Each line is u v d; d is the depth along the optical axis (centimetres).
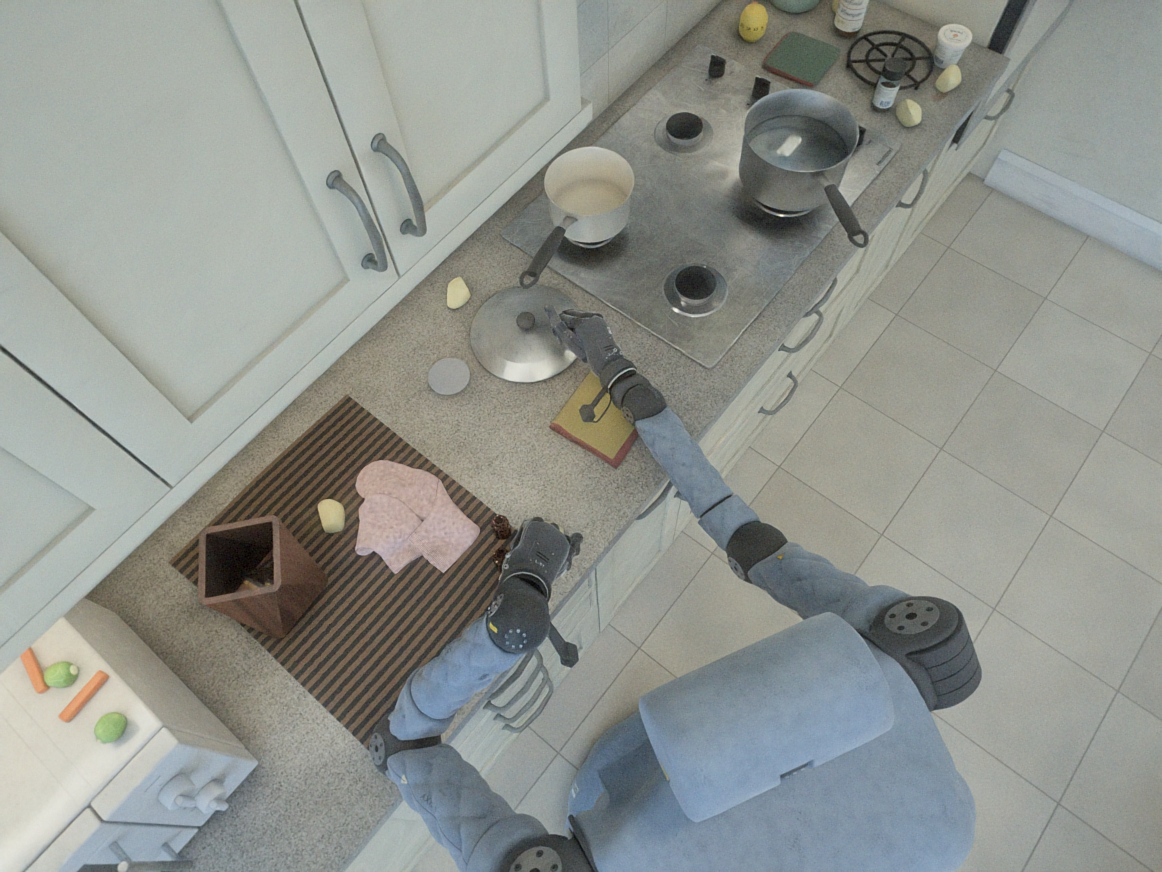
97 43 58.4
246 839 119.1
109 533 86.1
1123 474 233.6
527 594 95.5
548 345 151.2
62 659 104.6
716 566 227.3
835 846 80.9
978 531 228.2
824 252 160.4
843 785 83.3
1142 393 244.5
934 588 221.8
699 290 154.0
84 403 74.2
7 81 55.2
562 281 160.2
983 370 250.4
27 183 60.1
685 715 70.4
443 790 99.0
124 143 64.2
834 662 71.5
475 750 166.0
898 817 81.9
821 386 250.5
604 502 139.6
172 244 73.0
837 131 160.1
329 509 137.3
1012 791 199.3
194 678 129.7
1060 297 260.6
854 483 236.2
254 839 119.1
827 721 70.1
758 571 120.0
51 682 100.8
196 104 67.2
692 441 133.1
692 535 231.5
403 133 88.3
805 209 158.4
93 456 78.5
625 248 162.3
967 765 202.3
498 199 108.4
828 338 232.5
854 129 153.7
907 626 94.6
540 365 150.0
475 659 96.9
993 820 196.7
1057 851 193.3
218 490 143.9
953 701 93.3
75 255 66.3
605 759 190.0
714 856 81.3
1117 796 197.8
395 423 148.1
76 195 63.5
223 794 112.9
